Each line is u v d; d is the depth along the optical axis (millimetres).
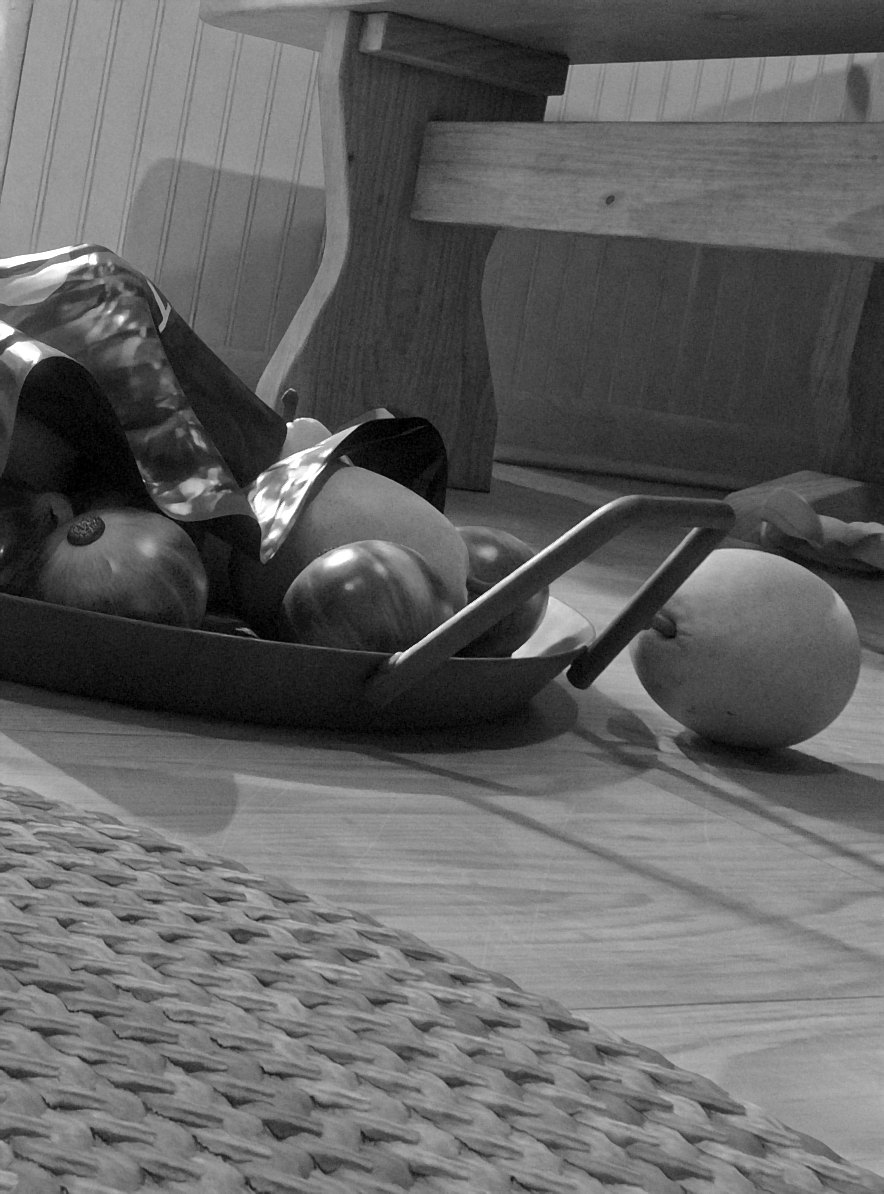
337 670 598
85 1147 282
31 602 590
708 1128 326
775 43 1376
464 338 1631
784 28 1312
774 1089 371
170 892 405
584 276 2140
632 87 2143
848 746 746
